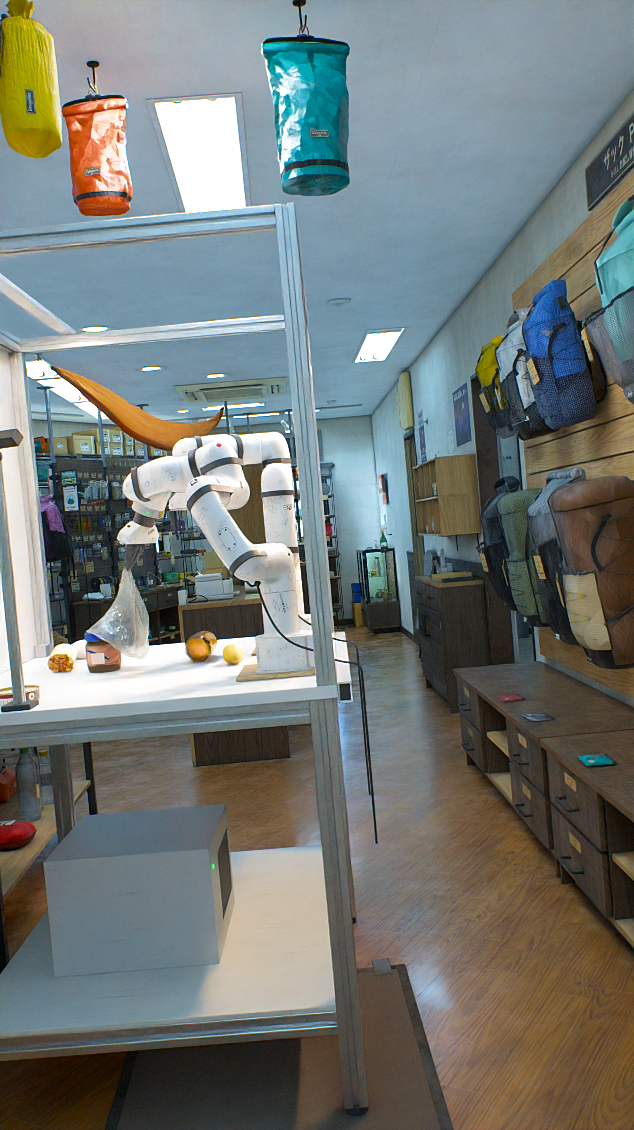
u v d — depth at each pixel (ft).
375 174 12.070
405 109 10.233
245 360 24.274
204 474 7.505
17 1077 7.515
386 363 26.638
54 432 32.418
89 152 8.462
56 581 32.117
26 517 9.780
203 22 8.151
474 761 14.660
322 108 7.678
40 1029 6.634
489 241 15.506
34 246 6.405
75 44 8.326
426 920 9.775
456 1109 6.626
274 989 6.909
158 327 9.693
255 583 7.166
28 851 10.802
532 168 12.345
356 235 14.557
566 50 9.221
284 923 8.052
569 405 11.405
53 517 25.030
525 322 11.861
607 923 9.339
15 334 19.160
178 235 6.425
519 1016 7.769
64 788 9.816
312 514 6.475
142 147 10.622
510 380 13.060
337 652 8.210
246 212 6.378
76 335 9.707
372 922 9.842
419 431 26.804
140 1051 7.713
